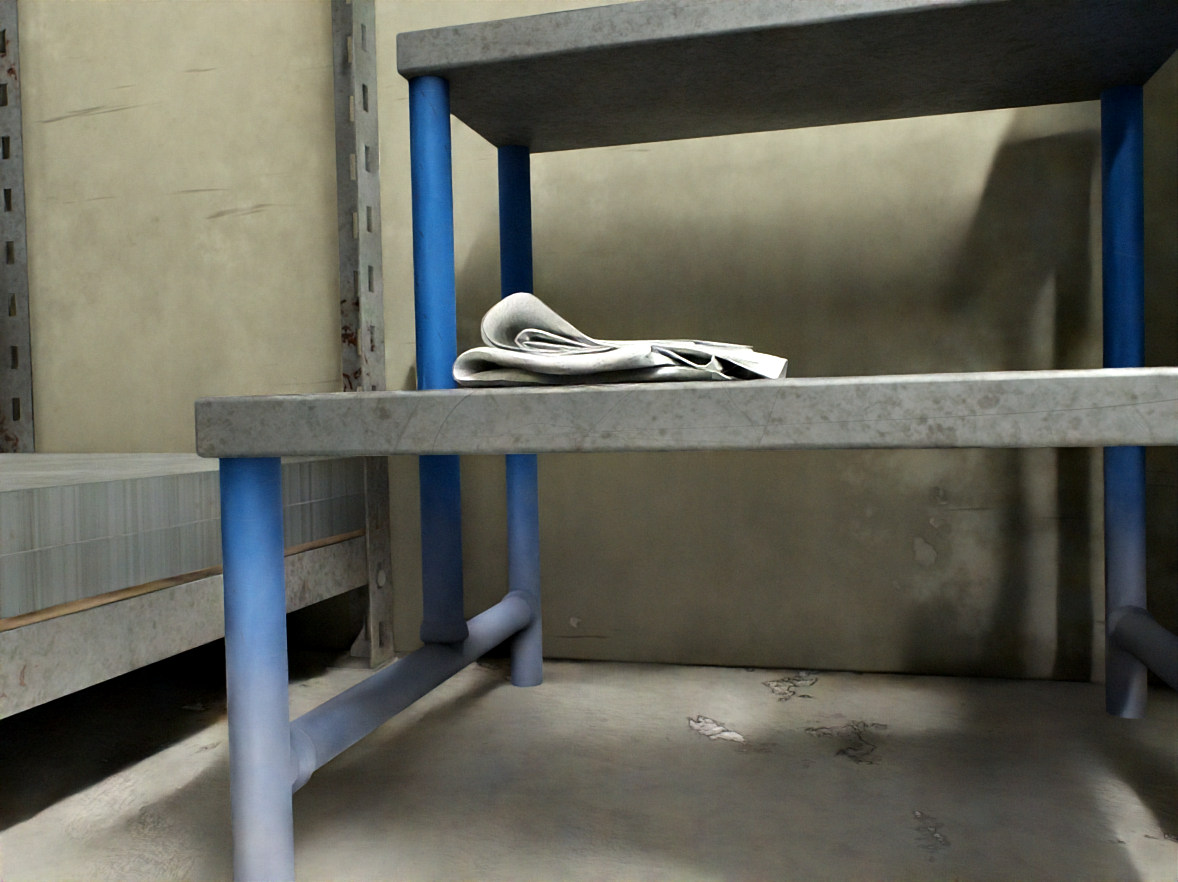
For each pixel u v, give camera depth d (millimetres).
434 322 591
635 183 801
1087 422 312
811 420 333
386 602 837
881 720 653
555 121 685
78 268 942
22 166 929
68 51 937
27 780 579
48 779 580
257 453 389
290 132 879
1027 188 726
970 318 739
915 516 754
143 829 505
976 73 606
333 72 843
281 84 880
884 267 754
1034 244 726
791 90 630
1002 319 734
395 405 373
